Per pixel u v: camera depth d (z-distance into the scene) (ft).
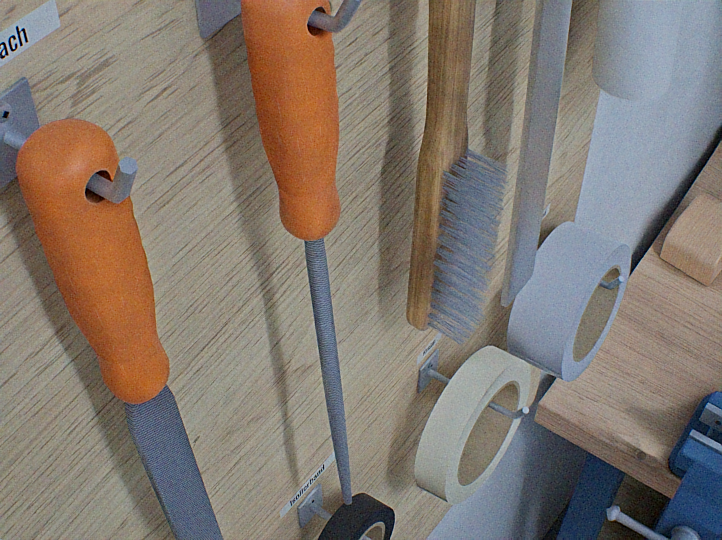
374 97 1.427
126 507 1.371
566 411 3.645
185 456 1.173
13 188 0.908
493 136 1.893
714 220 4.045
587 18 2.043
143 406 1.056
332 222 1.167
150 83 1.008
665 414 3.621
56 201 0.791
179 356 1.309
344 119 1.385
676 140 4.026
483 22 1.617
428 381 2.239
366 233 1.618
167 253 1.178
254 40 0.969
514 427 2.357
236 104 1.154
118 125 0.997
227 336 1.393
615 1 1.808
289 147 1.056
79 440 1.196
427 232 1.539
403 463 2.407
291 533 1.984
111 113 0.979
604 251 2.331
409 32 1.422
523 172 1.785
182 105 1.070
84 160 0.787
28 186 0.792
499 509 4.476
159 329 1.239
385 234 1.683
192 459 1.190
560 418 3.645
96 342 0.939
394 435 2.240
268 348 1.516
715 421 3.064
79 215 0.807
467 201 1.457
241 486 1.670
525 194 1.842
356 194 1.524
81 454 1.214
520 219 1.884
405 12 1.384
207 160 1.159
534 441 4.379
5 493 1.109
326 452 1.931
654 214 4.327
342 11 0.919
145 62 0.985
